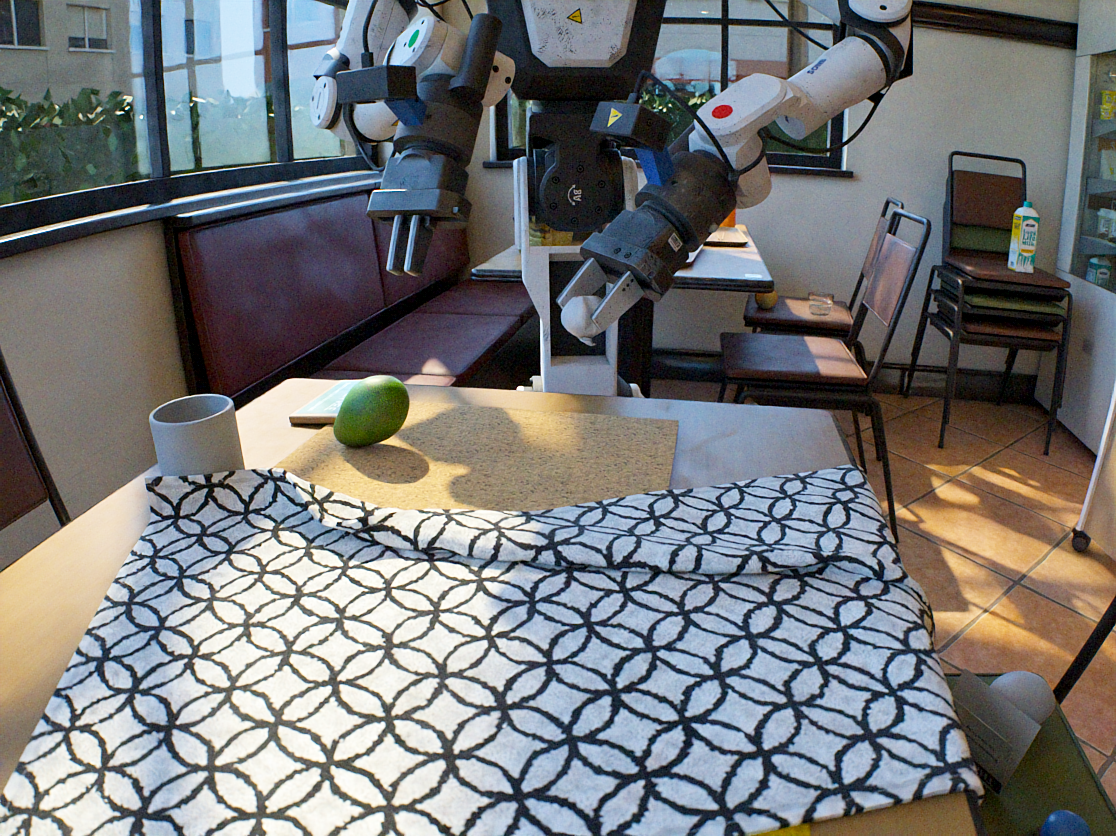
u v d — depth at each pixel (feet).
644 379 8.642
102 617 1.543
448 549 1.818
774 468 2.322
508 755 1.214
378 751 1.216
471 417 2.738
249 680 1.379
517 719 1.298
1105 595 5.148
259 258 5.432
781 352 6.460
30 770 1.084
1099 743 3.704
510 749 1.227
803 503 2.045
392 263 2.445
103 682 1.335
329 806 1.093
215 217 4.785
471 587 1.704
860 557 1.658
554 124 3.007
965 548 6.032
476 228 10.360
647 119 2.111
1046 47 7.693
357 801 1.107
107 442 4.261
